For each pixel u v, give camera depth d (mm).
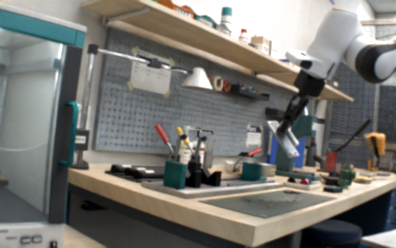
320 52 824
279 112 2268
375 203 1964
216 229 675
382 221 1918
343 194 1126
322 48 822
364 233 1981
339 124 3192
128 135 1371
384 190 1548
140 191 842
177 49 1543
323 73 834
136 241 1463
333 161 1991
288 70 1875
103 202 964
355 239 1629
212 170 1525
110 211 1355
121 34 1313
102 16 1273
